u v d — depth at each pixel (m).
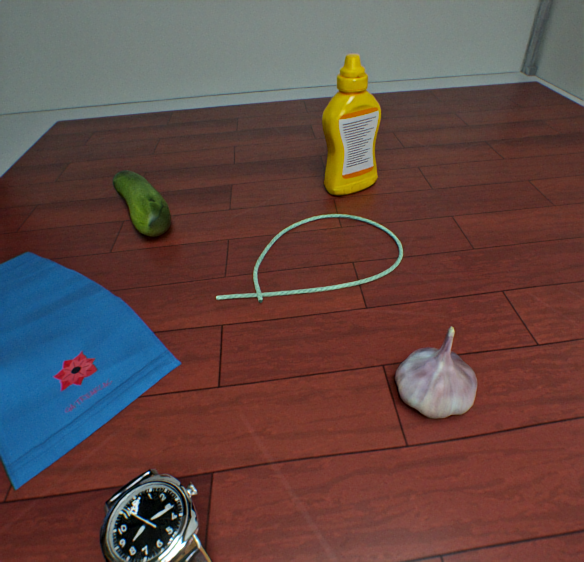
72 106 0.859
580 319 0.354
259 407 0.302
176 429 0.291
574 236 0.445
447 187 0.537
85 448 0.283
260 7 0.781
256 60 0.845
